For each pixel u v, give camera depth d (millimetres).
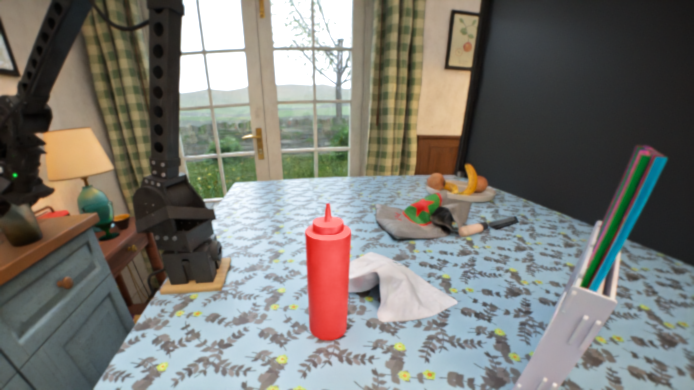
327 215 306
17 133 419
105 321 789
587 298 190
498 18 973
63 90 1142
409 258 577
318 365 334
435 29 1486
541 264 536
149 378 316
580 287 194
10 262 472
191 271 486
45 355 551
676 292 422
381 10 1308
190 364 337
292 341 373
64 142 936
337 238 297
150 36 317
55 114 1096
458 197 939
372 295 463
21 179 479
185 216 443
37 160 486
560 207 837
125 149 1532
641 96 563
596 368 297
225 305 449
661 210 554
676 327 344
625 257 551
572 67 725
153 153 402
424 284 476
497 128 1085
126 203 1701
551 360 225
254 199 1032
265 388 306
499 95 1044
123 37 1204
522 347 339
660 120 533
